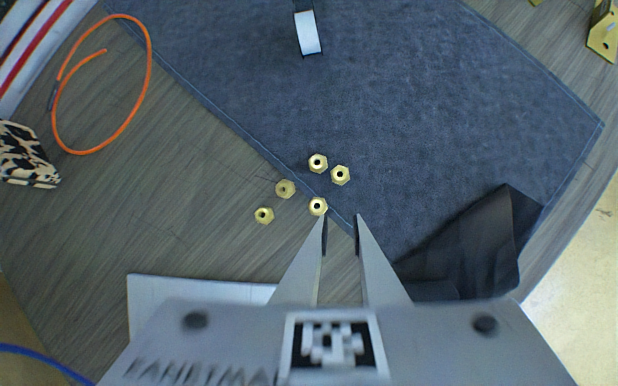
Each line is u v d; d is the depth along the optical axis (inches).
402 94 12.52
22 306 14.63
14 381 14.95
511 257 11.20
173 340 2.52
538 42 12.00
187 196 13.57
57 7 14.80
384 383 2.07
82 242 14.23
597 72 11.44
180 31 14.36
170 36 14.42
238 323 2.79
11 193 15.47
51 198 14.83
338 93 12.89
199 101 13.76
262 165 13.21
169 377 2.12
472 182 11.81
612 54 11.25
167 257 13.45
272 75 13.38
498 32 12.16
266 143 13.11
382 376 2.12
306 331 2.66
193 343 2.50
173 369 2.20
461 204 11.79
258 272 12.81
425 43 12.58
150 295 12.94
